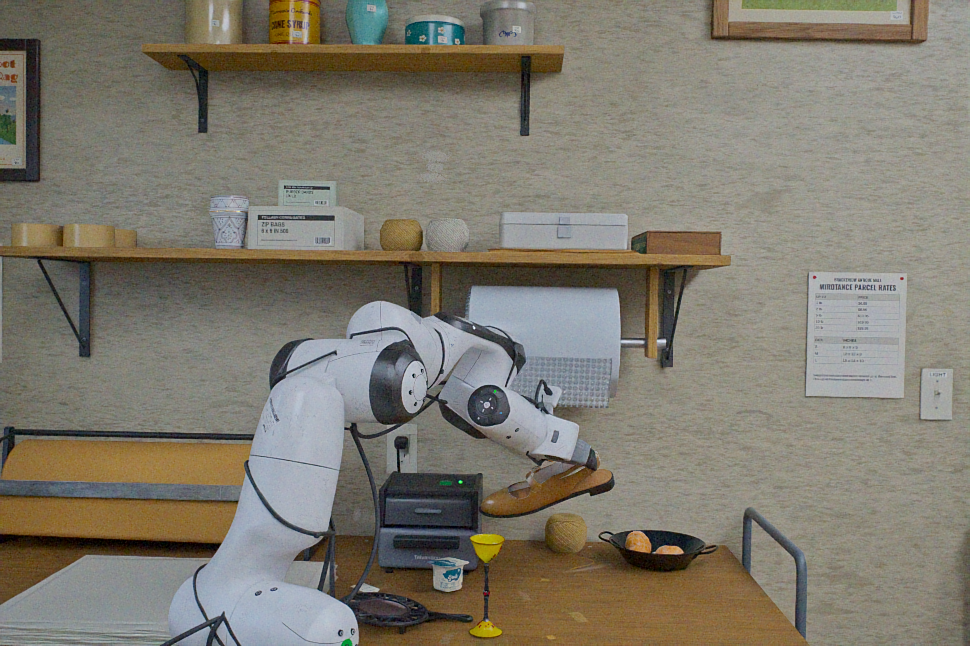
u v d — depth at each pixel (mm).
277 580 1136
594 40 2106
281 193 1954
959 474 2095
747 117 2095
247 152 2147
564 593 1740
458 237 1935
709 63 2096
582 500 2134
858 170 2087
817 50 2085
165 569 1741
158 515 1941
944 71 2073
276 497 1082
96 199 2166
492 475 2141
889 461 2101
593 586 1786
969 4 2067
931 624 2106
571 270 2121
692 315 2112
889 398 2097
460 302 2134
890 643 2111
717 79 2096
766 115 2093
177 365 2167
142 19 2150
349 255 1872
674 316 1995
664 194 2108
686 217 2107
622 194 2112
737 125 2097
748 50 2091
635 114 2106
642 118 2106
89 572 1716
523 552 2021
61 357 2179
